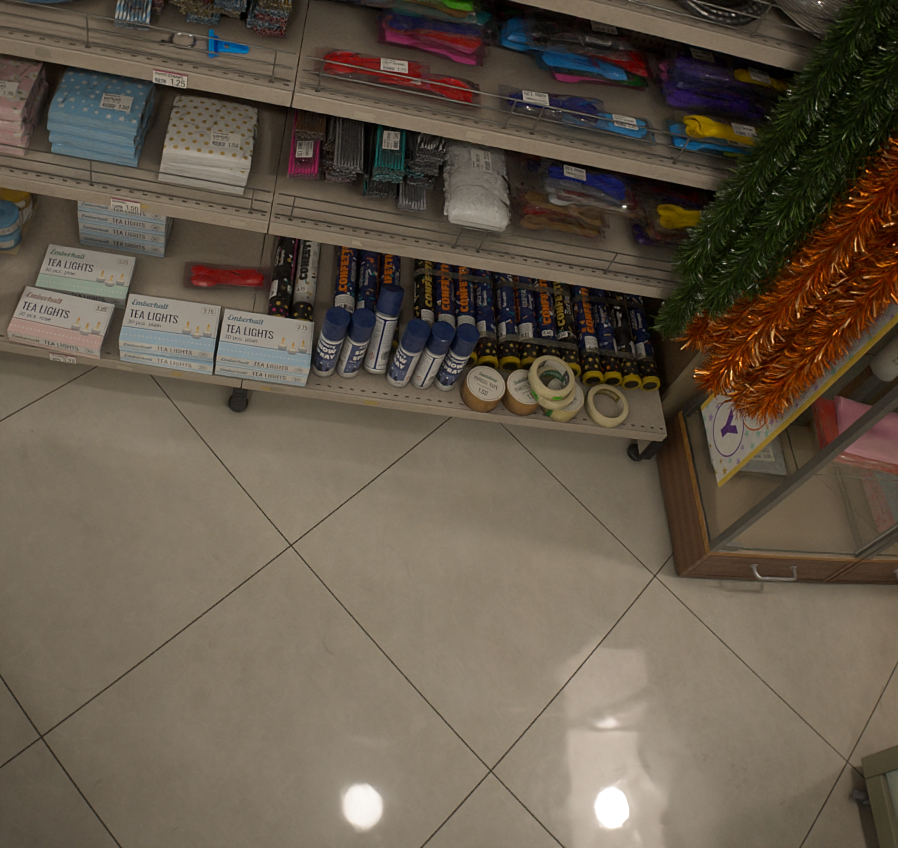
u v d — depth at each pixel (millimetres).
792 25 1418
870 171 1361
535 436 2132
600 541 1984
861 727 1814
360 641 1697
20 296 1817
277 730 1543
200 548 1737
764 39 1356
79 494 1740
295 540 1803
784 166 1429
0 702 1440
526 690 1711
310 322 1884
